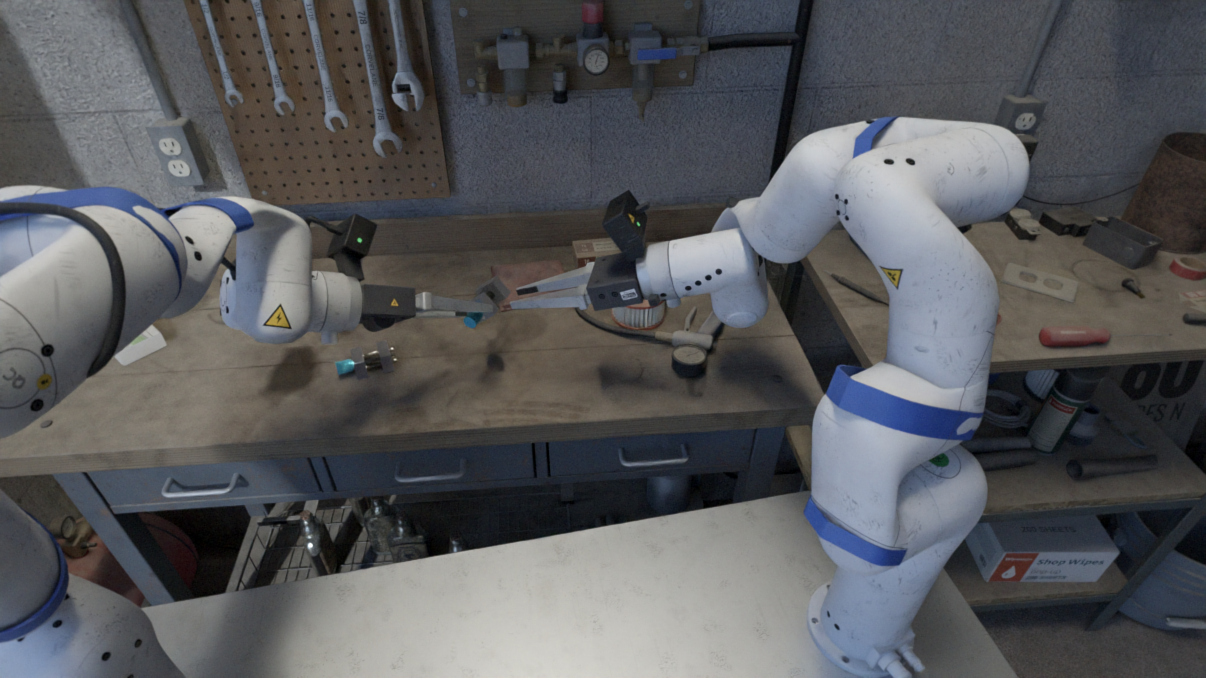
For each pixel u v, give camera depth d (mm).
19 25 1083
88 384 1072
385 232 1318
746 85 1232
